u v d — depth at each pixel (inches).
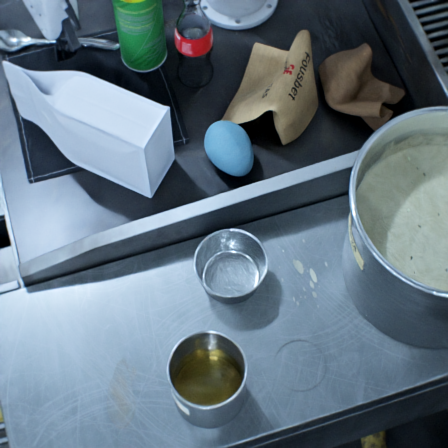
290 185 45.13
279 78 47.48
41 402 42.68
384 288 39.83
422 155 43.19
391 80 50.88
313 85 48.91
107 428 42.09
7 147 49.16
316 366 43.36
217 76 51.11
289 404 42.53
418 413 48.54
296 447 46.20
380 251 40.93
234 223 46.73
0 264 47.71
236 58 51.67
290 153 48.76
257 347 43.83
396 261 40.69
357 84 49.79
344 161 45.49
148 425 42.14
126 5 46.31
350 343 43.86
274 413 42.34
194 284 45.37
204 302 44.93
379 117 48.04
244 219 46.69
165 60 51.67
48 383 43.10
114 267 45.84
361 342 43.88
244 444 42.12
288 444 45.01
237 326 44.34
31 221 47.08
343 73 49.29
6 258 47.87
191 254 46.12
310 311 44.64
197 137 49.28
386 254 40.85
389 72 51.13
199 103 50.29
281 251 46.14
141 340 44.06
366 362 43.41
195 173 48.26
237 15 52.38
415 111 40.98
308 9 53.27
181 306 44.84
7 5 53.75
